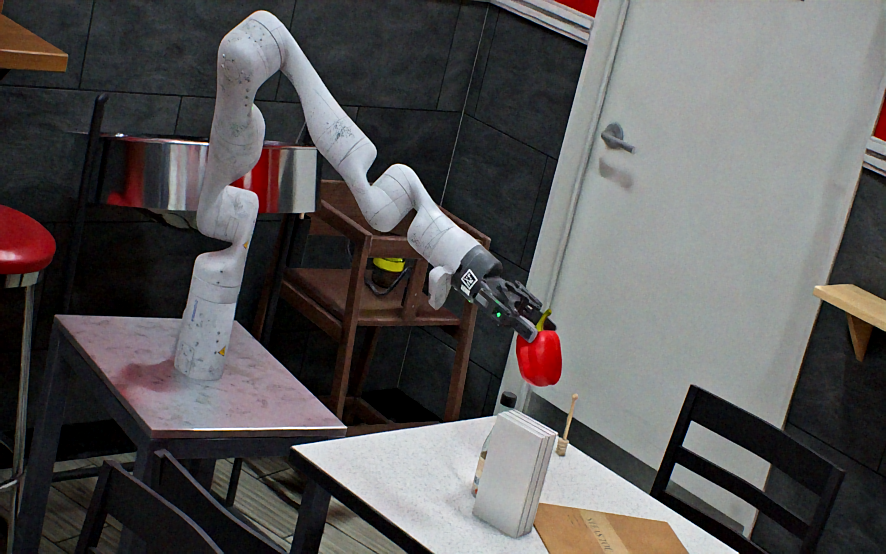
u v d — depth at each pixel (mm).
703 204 4423
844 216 4022
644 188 4557
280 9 4294
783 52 4238
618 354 4637
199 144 3536
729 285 4373
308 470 2778
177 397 3010
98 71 3973
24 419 3510
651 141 4536
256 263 4546
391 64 4638
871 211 3984
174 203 3548
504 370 4824
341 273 4562
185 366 3109
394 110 4709
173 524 2296
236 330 3395
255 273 4556
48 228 4031
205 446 2934
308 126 2715
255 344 3352
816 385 4103
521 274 4767
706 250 4421
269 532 4244
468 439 3044
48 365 3226
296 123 4469
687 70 4447
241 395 3098
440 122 4857
